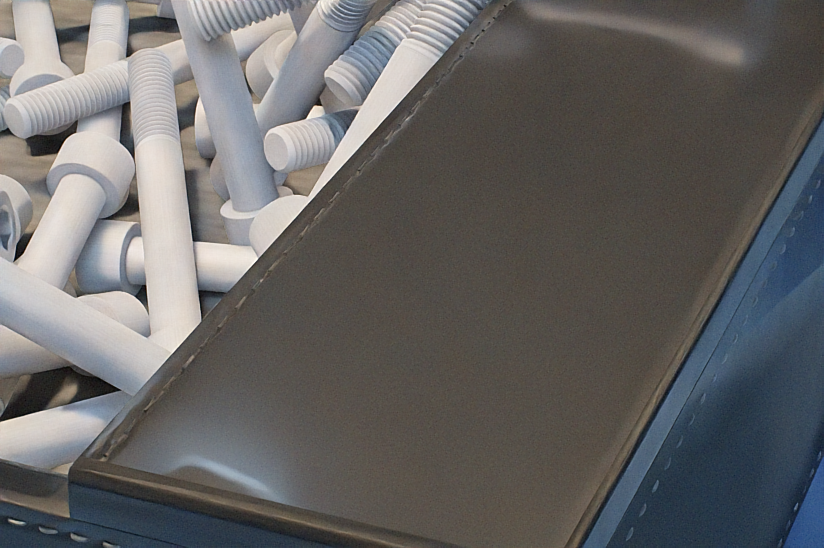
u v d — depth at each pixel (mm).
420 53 355
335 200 308
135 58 439
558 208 300
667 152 310
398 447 255
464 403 261
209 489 251
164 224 399
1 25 536
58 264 392
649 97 326
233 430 261
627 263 285
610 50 341
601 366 265
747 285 290
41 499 265
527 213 299
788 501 342
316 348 275
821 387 351
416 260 291
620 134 316
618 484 247
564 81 333
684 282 280
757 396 308
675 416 266
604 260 287
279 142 401
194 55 405
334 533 242
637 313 275
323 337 277
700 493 285
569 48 343
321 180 355
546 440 253
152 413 266
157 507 253
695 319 272
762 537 328
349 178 314
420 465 251
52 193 413
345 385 267
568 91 330
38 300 333
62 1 545
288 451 256
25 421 338
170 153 416
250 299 287
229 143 412
